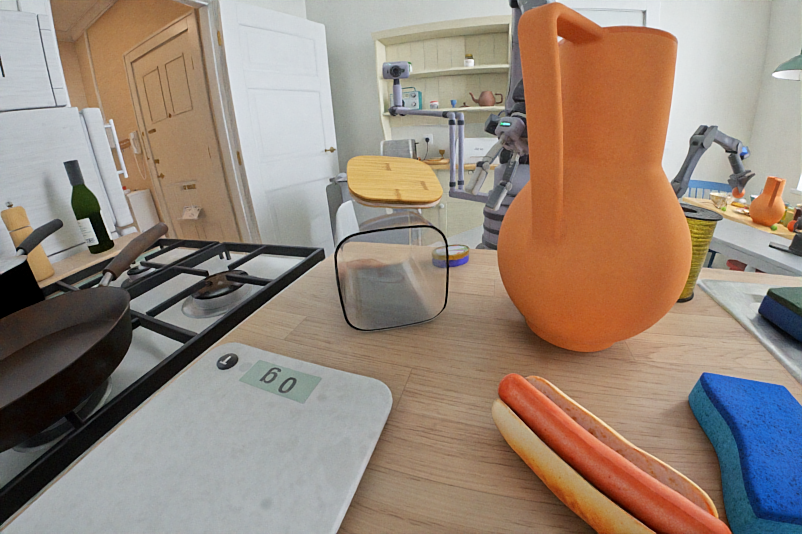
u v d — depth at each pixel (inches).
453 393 7.75
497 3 67.66
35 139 18.63
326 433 6.01
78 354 8.97
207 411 6.47
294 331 10.78
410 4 74.30
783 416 4.20
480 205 79.13
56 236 21.75
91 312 11.24
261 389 7.22
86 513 3.76
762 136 54.13
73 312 10.90
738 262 49.31
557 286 7.09
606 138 6.22
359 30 81.89
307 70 77.59
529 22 4.70
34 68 17.75
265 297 14.23
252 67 63.80
